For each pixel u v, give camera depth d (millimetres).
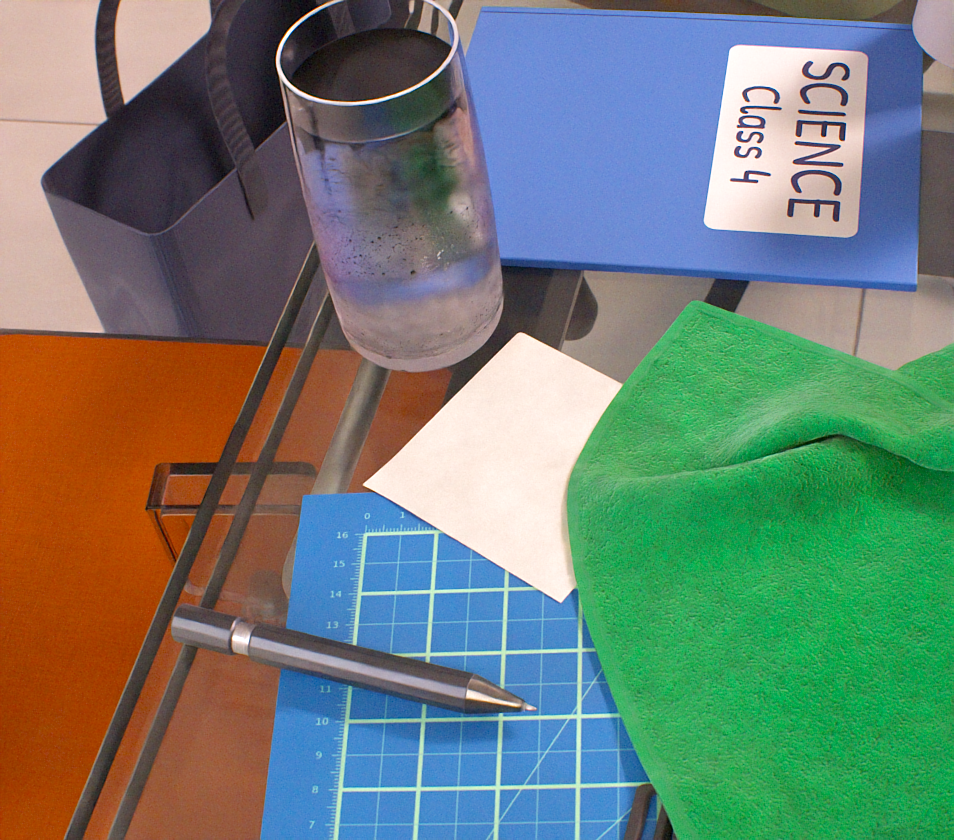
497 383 655
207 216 1395
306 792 552
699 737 543
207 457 997
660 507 585
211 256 1420
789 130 719
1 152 1983
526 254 691
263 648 575
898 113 719
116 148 1490
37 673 914
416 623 588
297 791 552
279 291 1525
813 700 547
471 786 546
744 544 584
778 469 581
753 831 516
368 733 563
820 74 740
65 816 856
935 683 548
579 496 606
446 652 579
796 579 577
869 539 587
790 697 549
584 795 539
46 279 1831
